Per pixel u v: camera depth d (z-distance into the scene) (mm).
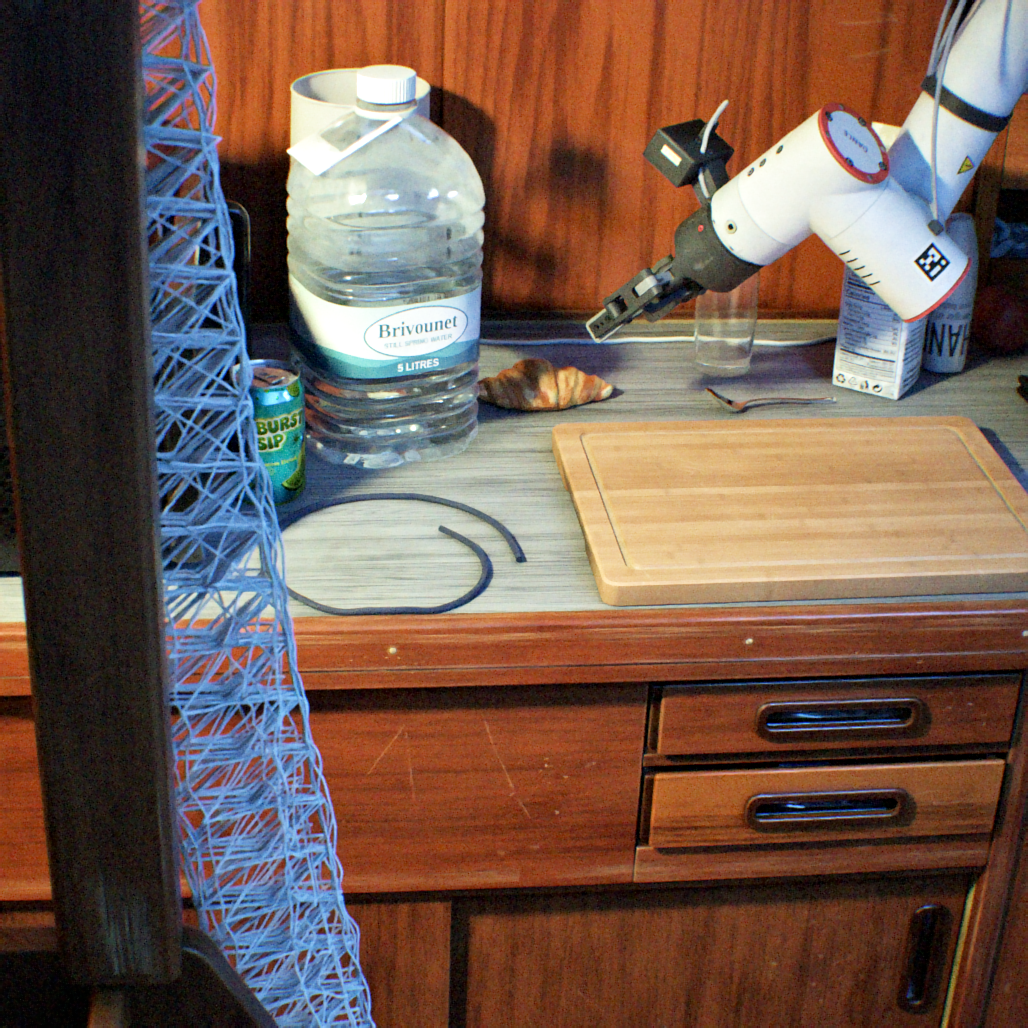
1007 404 2020
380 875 1732
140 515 821
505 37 2012
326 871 1724
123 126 746
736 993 1874
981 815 1761
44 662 847
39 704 860
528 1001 1852
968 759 1747
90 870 899
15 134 741
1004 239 2333
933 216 1723
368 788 1689
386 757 1676
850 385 2028
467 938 1809
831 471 1820
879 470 1826
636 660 1628
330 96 1996
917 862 1788
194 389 892
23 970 964
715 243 1760
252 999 1003
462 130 2052
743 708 1680
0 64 728
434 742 1674
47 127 741
